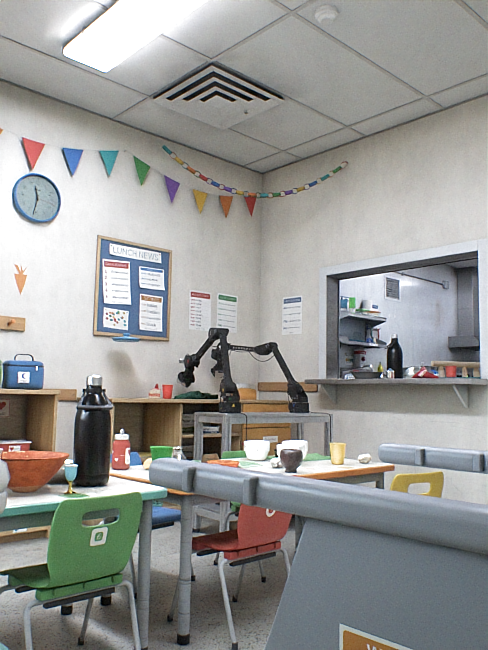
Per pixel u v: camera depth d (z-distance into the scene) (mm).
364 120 4168
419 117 4105
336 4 2948
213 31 3190
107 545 1682
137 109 4083
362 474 2658
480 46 3275
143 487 1937
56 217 3919
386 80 3648
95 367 4037
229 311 4866
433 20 3058
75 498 1713
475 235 3763
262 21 3096
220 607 2320
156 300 4382
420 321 8069
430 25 3099
